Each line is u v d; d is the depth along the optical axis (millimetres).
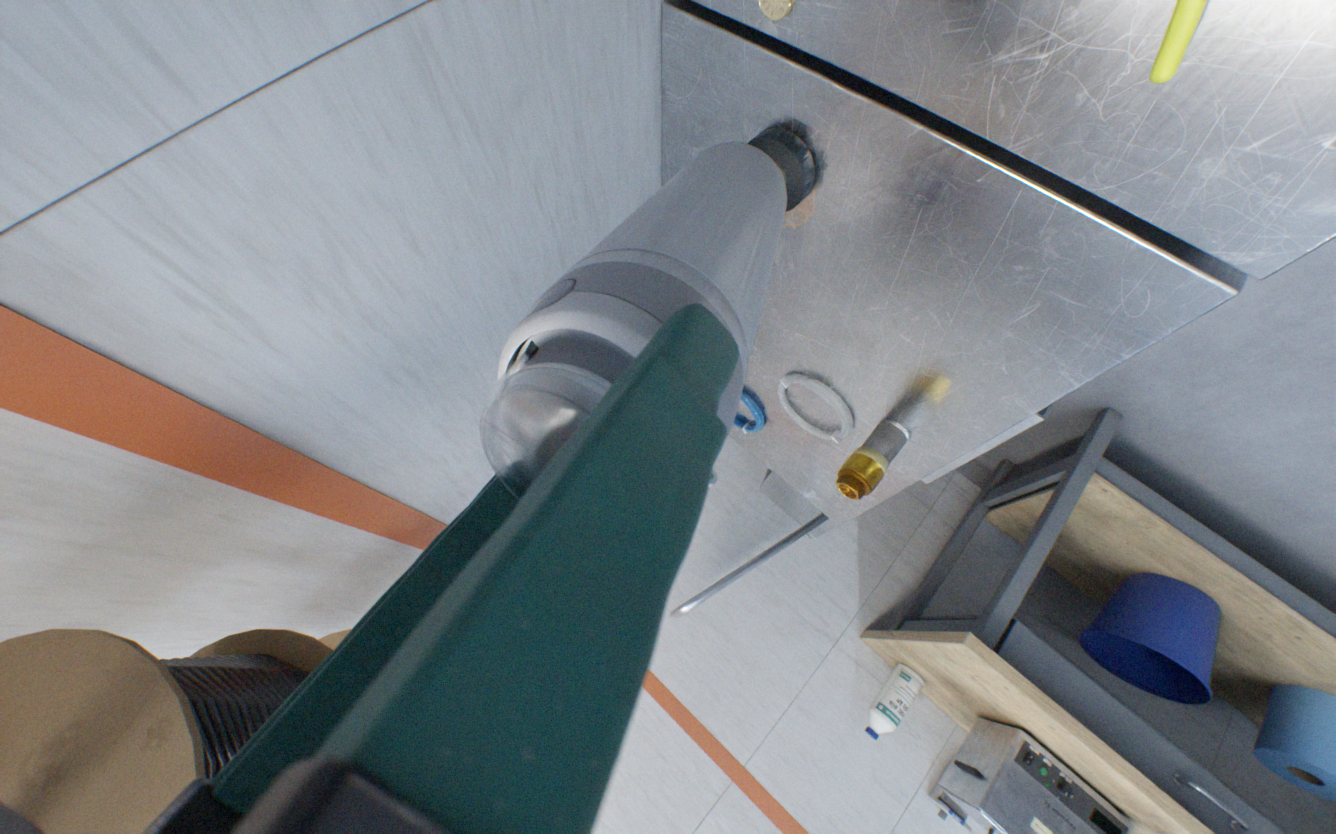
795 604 1660
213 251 292
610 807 1426
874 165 391
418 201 379
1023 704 1023
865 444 605
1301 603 1106
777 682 1559
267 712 335
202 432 360
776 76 397
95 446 308
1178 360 1123
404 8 286
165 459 350
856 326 539
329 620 684
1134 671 1340
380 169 340
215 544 439
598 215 563
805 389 705
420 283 433
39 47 193
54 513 313
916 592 1598
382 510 611
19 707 258
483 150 393
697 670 1582
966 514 1714
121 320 277
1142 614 1241
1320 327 895
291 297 350
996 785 1058
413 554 752
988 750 1145
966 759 1186
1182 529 1191
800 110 404
